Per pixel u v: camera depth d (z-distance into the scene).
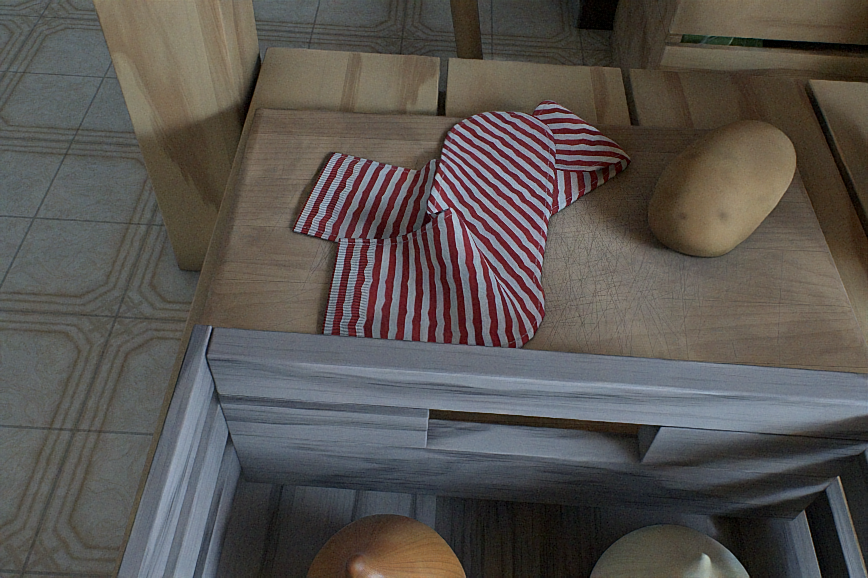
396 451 0.369
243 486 0.405
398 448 0.367
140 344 0.704
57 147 0.861
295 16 1.038
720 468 0.364
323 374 0.320
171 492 0.287
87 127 0.884
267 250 0.491
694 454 0.355
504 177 0.536
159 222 0.798
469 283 0.454
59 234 0.782
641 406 0.325
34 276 0.748
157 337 0.710
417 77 0.640
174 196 0.679
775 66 0.784
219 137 0.625
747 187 0.472
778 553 0.394
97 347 0.701
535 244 0.500
